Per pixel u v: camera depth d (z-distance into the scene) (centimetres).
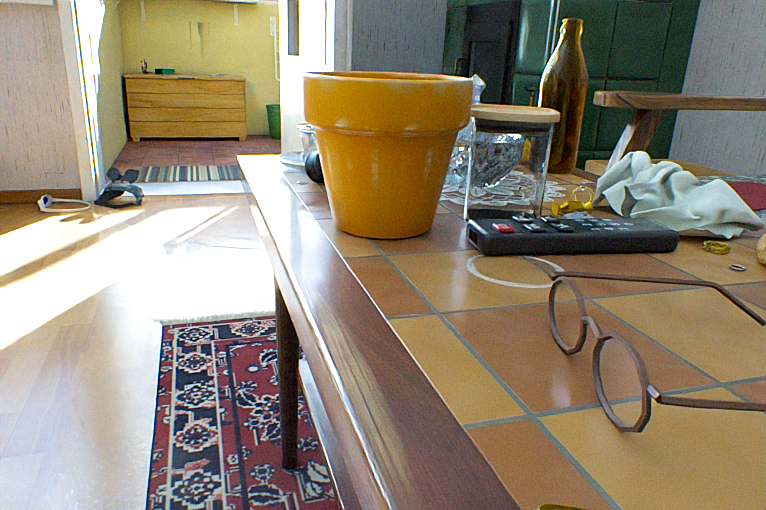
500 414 25.4
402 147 44.0
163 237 205.7
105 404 109.9
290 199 60.3
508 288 39.3
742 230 54.6
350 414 25.2
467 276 41.1
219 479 91.3
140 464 94.7
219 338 135.3
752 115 183.8
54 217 223.2
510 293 38.4
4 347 128.5
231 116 412.6
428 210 48.6
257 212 58.8
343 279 39.9
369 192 46.0
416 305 36.0
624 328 34.1
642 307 37.1
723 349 32.1
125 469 93.5
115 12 381.0
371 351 30.4
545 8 190.8
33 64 226.6
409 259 44.0
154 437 100.7
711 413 26.1
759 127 181.7
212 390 114.8
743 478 22.1
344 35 172.4
